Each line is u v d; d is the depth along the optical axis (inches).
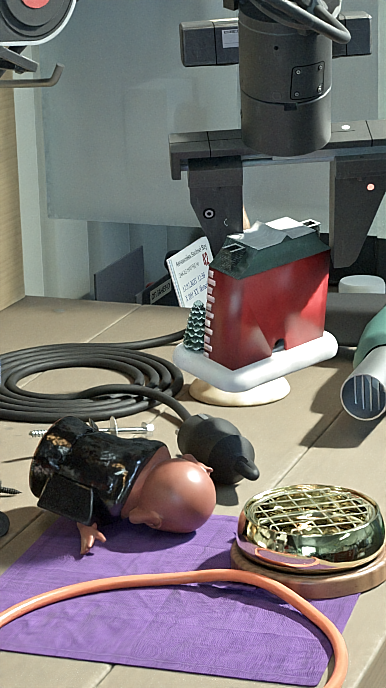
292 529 42.69
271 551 42.64
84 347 61.97
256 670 39.05
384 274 81.91
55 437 46.57
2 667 39.64
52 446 46.44
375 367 52.84
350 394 53.49
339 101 110.99
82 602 42.63
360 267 88.96
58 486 45.94
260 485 49.83
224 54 45.69
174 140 45.10
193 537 46.25
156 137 79.11
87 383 59.08
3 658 40.06
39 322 66.27
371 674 39.64
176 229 86.62
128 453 46.12
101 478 45.74
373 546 42.96
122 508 46.03
